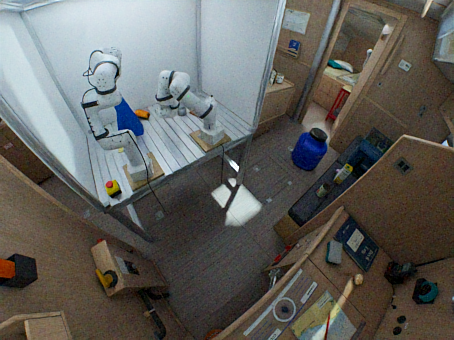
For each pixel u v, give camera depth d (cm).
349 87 230.4
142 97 119.3
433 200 37.0
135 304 65.5
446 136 99.7
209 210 158.5
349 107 190.4
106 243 63.1
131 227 101.1
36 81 44.3
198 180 177.9
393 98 132.6
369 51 161.2
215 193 170.2
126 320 49.6
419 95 108.3
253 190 176.1
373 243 62.2
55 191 147.6
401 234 51.5
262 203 167.6
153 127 112.6
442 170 32.1
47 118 48.6
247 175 187.2
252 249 139.1
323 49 161.5
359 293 50.4
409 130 131.9
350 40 310.6
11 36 27.7
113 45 78.4
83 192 57.8
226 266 128.7
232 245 140.1
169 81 73.6
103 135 60.6
